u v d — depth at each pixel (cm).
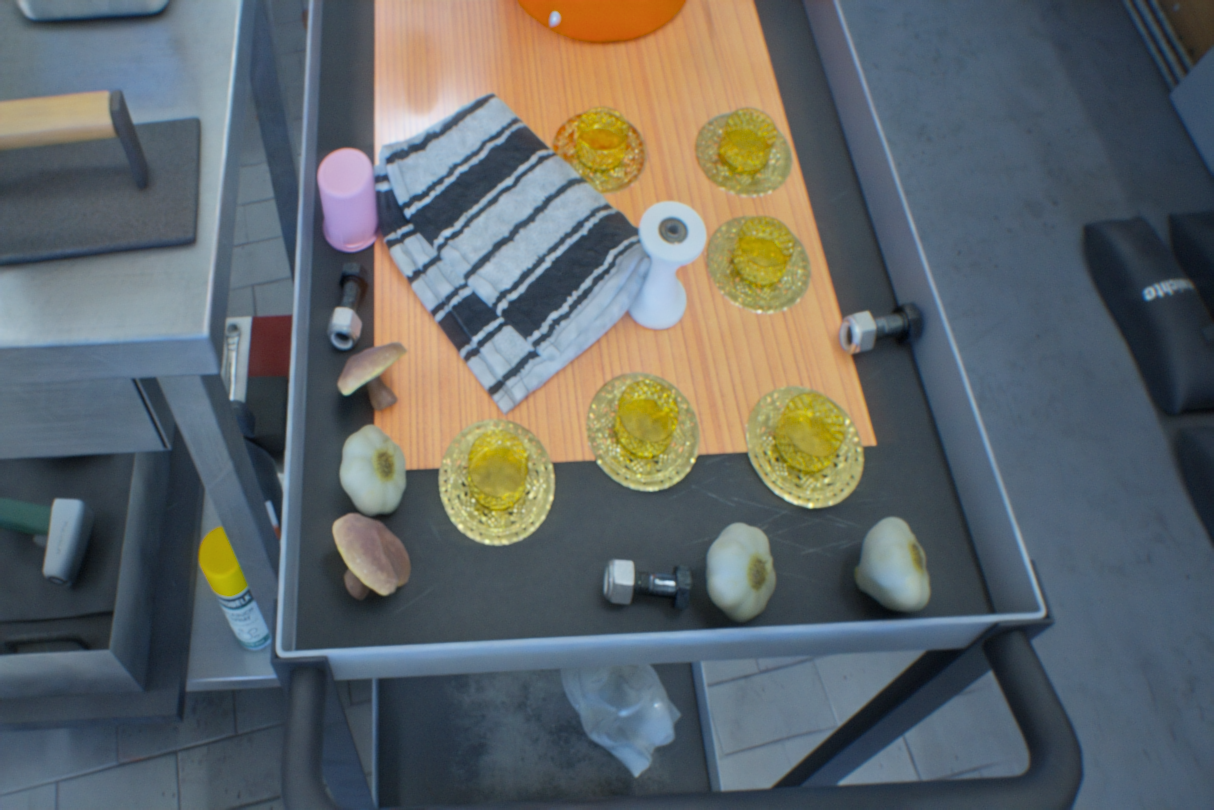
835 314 61.3
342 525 50.7
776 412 57.8
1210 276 160.5
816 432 56.8
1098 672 135.4
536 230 63.0
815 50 73.0
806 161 67.7
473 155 66.4
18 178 63.7
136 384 67.6
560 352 58.5
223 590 105.0
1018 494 148.6
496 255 62.2
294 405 55.9
